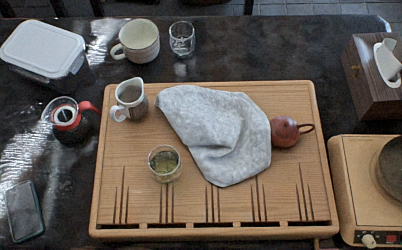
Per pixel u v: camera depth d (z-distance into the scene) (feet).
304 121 2.991
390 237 2.622
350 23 3.704
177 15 7.032
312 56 3.535
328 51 3.557
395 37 3.207
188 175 2.817
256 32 3.682
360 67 3.115
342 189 2.794
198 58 3.557
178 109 2.856
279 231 2.601
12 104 3.376
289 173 2.805
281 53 3.560
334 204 2.678
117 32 3.724
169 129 2.989
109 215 2.699
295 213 2.673
